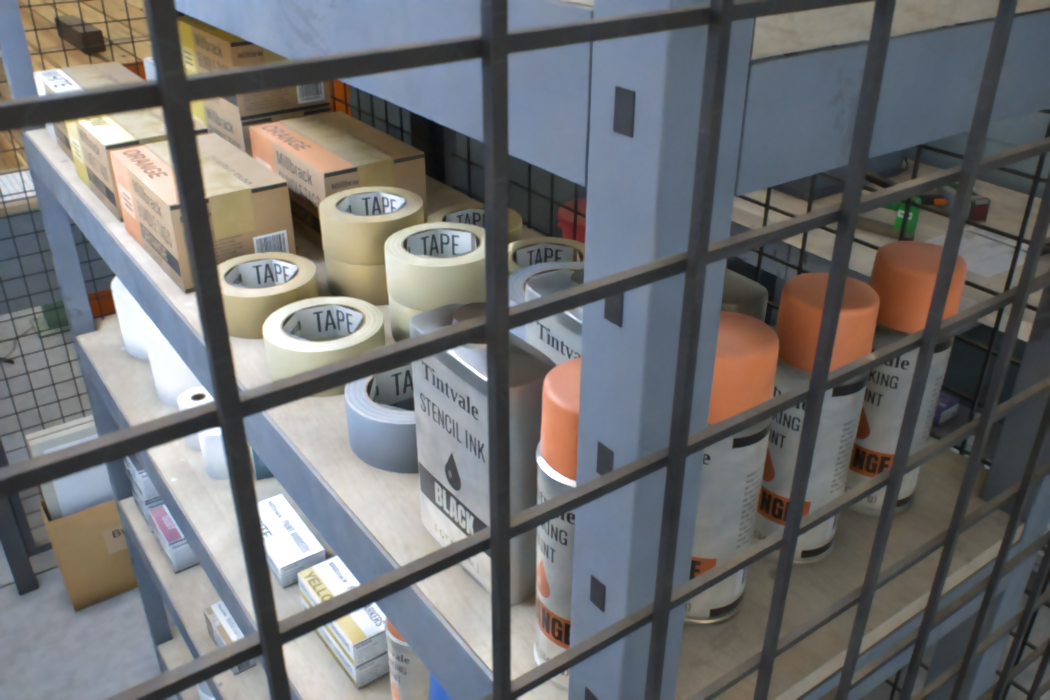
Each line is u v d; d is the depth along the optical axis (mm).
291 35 546
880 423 671
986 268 2197
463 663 603
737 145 339
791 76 342
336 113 1308
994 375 309
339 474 754
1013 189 2696
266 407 150
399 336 934
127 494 2001
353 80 496
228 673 1587
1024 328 1970
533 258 1048
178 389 1556
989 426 318
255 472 1393
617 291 187
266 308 937
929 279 614
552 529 514
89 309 1796
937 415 2839
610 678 450
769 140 349
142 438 140
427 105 439
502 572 197
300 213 1180
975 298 2057
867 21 358
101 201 1298
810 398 245
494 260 162
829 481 625
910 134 401
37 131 1607
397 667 941
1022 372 670
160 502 1886
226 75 126
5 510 2391
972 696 796
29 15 4784
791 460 620
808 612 621
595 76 335
